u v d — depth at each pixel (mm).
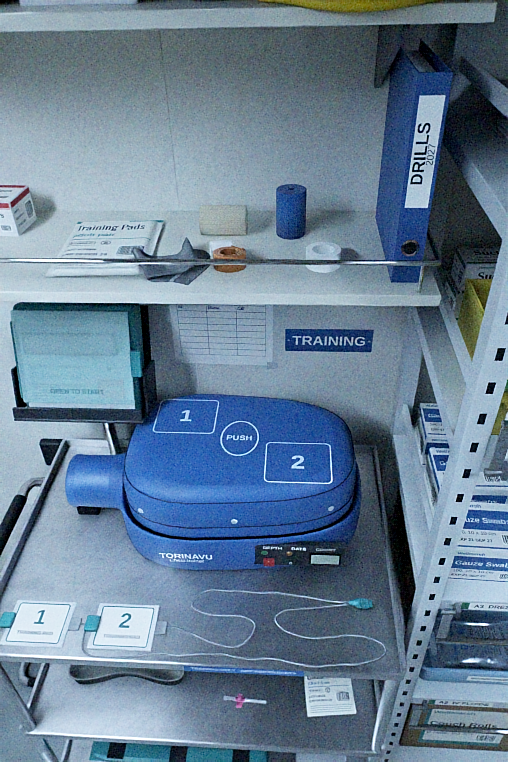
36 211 1082
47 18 633
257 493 1010
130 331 1089
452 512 857
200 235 982
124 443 1381
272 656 988
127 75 938
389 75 915
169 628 1031
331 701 1229
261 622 1036
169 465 1058
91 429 1426
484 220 1048
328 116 957
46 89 958
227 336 1233
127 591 1090
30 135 1005
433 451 1151
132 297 841
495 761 1440
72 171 1039
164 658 990
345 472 1051
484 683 1230
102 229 982
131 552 1157
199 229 1001
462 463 795
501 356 684
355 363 1257
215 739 1183
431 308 1086
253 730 1194
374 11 594
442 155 939
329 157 997
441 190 973
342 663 972
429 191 757
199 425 1139
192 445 1096
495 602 991
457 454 789
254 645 1003
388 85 924
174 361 1281
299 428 1126
